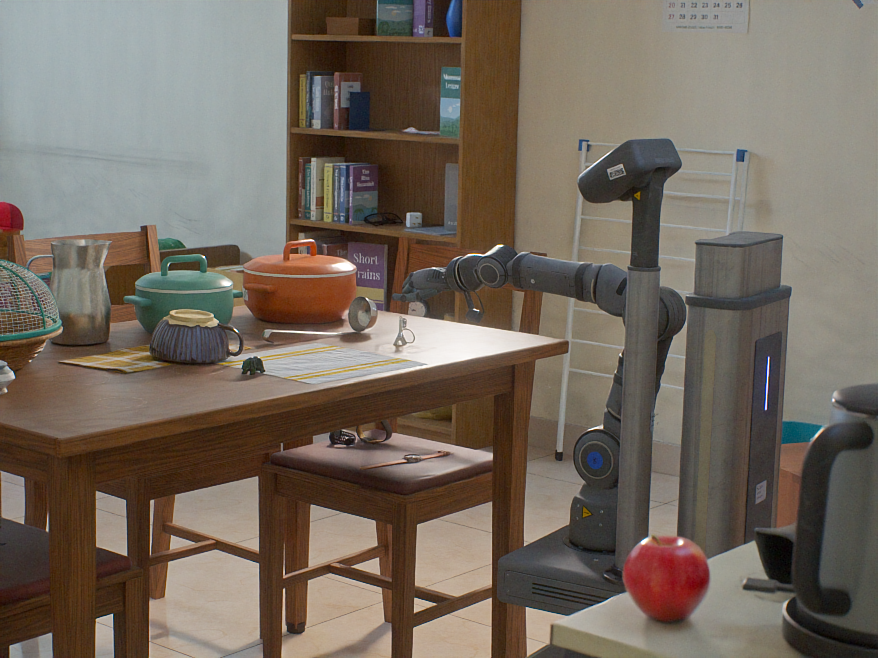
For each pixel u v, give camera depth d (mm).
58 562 2552
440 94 5794
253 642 3780
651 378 2675
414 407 3117
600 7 5353
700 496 2709
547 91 5524
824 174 4916
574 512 2910
